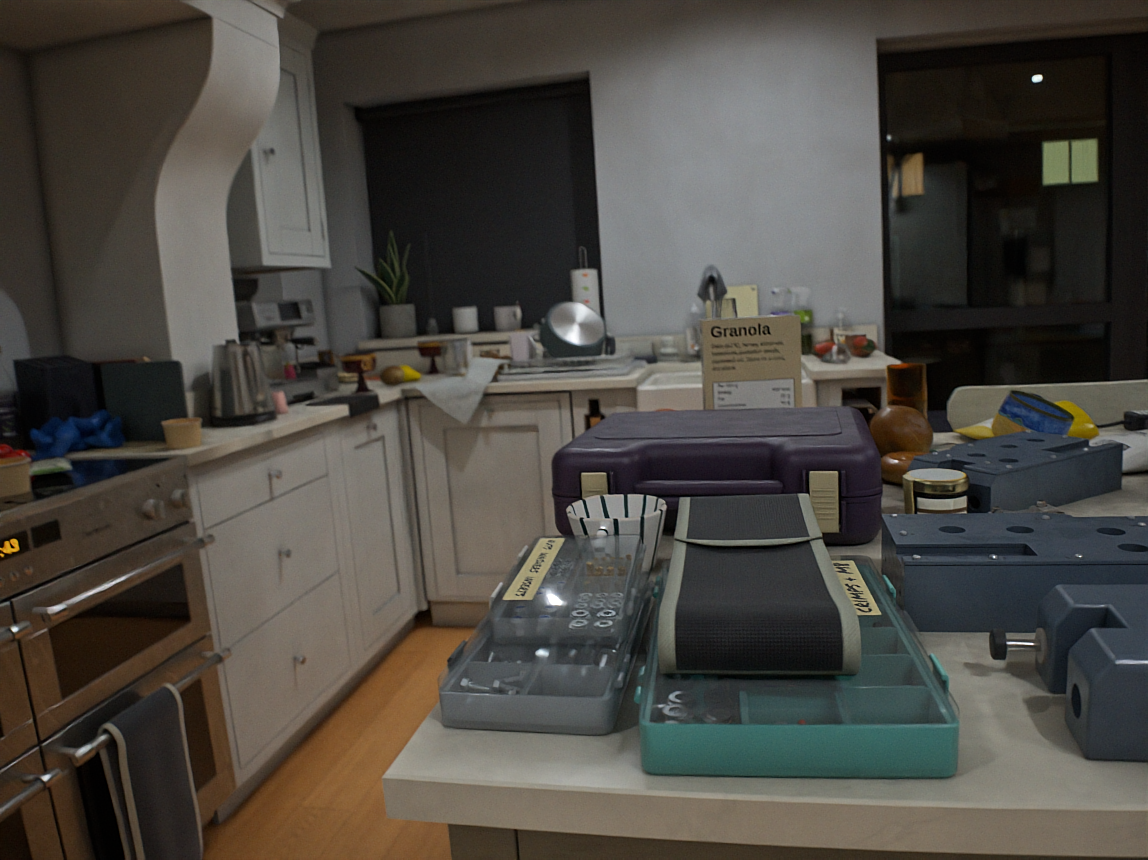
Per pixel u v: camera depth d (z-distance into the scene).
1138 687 0.438
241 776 1.953
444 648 2.907
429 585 3.046
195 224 2.239
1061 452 1.010
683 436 0.963
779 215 3.206
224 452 1.908
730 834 0.455
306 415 2.312
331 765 2.181
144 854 1.495
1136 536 0.651
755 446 0.917
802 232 3.200
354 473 2.599
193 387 2.215
